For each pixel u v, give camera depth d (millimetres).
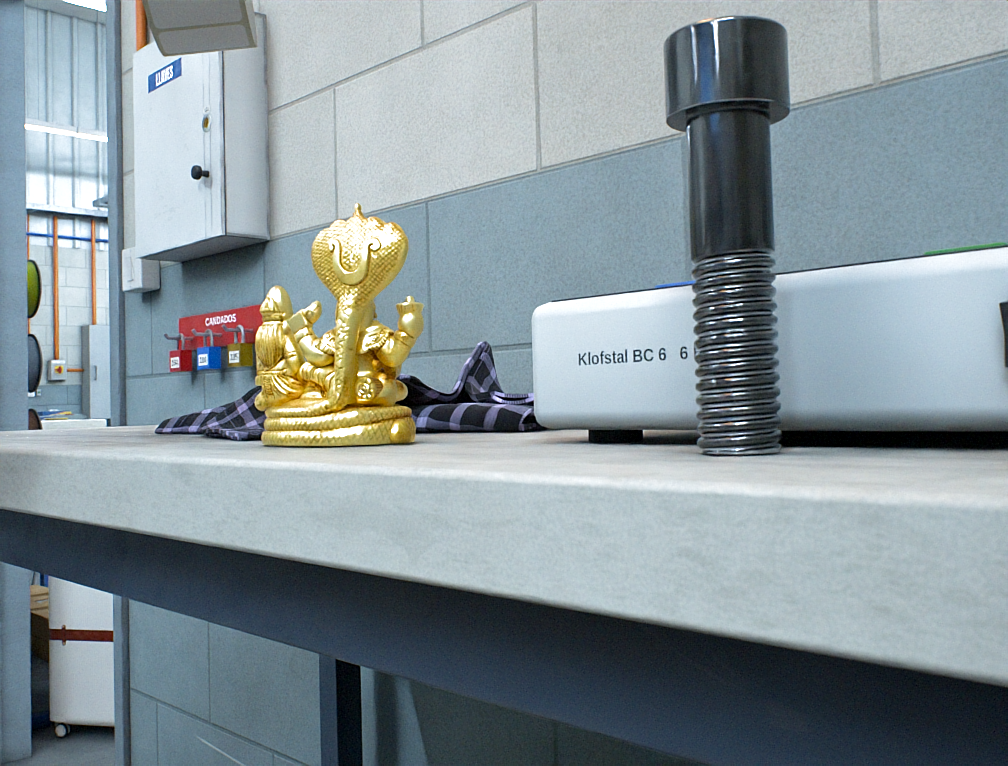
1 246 2672
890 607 191
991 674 178
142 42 1835
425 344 1269
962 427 301
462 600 346
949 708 227
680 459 300
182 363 1669
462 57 1222
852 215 859
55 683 2792
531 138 1136
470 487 277
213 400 1663
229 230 1489
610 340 395
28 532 648
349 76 1391
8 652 2636
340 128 1406
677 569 227
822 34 880
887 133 837
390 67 1325
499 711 1167
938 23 808
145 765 1836
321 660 1290
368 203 1358
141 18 1836
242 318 1585
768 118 316
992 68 777
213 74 1501
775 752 258
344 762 1270
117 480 443
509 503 266
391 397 462
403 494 298
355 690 1287
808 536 203
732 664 268
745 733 265
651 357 380
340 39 1407
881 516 192
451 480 282
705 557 221
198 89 1534
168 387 1780
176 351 1676
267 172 1540
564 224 1099
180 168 1575
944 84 804
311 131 1458
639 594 234
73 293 9965
